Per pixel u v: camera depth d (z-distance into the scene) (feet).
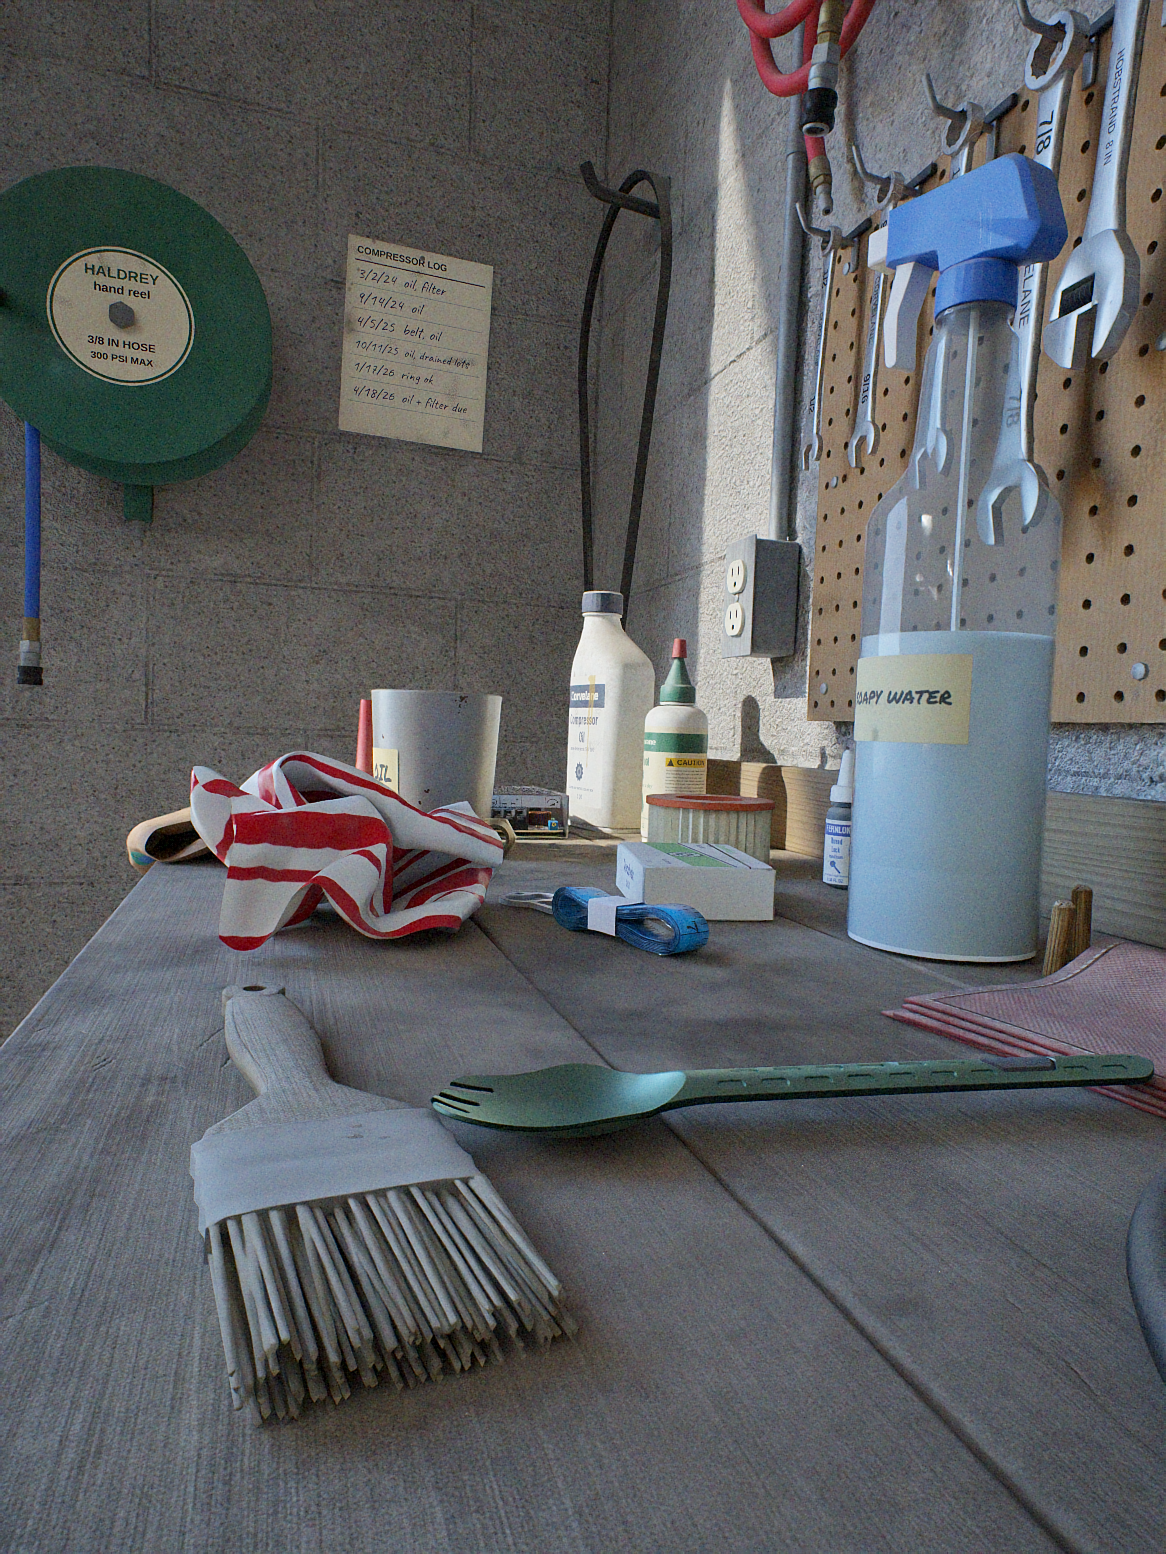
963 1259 0.612
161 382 3.778
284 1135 0.676
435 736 2.369
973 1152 0.770
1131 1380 0.507
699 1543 0.392
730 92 3.501
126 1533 0.389
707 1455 0.438
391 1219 0.575
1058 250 1.403
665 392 4.013
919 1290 0.576
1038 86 1.825
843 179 2.778
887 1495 0.421
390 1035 0.991
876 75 2.643
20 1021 4.231
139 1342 0.502
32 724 4.192
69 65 4.124
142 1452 0.430
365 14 4.445
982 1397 0.487
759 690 3.169
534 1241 0.608
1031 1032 1.002
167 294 3.768
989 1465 0.453
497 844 1.602
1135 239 1.730
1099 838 1.697
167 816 2.248
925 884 1.400
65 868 4.250
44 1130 0.747
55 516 4.176
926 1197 0.691
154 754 4.331
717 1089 0.773
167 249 3.763
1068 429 1.855
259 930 1.300
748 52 3.375
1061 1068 0.849
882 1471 0.434
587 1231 0.622
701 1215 0.648
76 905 4.271
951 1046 1.032
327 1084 0.778
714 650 3.501
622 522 4.483
